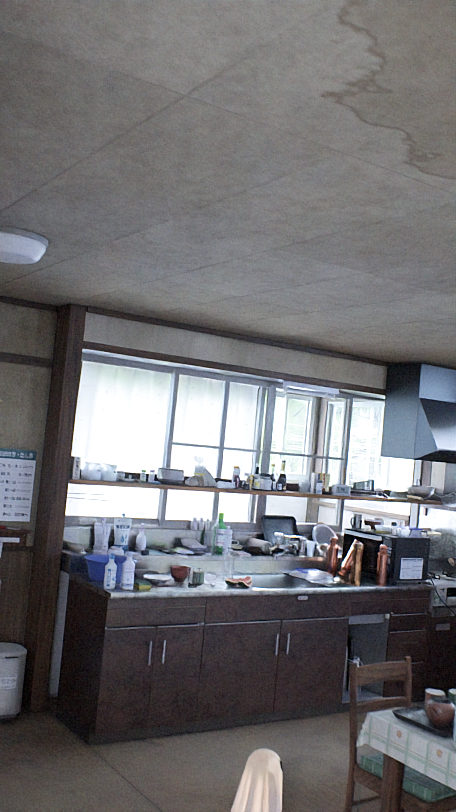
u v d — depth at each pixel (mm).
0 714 4624
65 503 4940
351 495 6352
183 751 4442
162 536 5524
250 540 5889
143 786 3939
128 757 4284
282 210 2661
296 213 2680
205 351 5482
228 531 5534
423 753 2791
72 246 3448
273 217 2750
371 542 5783
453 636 5888
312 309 4406
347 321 4684
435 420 6041
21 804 3622
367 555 5802
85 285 4320
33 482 5047
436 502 6712
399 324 4621
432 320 4397
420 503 6610
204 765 4273
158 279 3984
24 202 2844
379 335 5089
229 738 4710
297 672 5102
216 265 3557
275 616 5003
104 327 5076
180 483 5410
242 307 4547
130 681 4462
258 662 4936
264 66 1674
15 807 3587
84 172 2460
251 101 1849
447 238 2803
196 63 1688
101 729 4369
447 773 2694
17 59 1743
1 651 4659
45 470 5013
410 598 5643
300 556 5823
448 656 5861
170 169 2362
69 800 3709
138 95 1872
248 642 4894
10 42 1668
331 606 5249
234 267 3564
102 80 1810
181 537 5606
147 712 4522
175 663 4618
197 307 4685
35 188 2668
